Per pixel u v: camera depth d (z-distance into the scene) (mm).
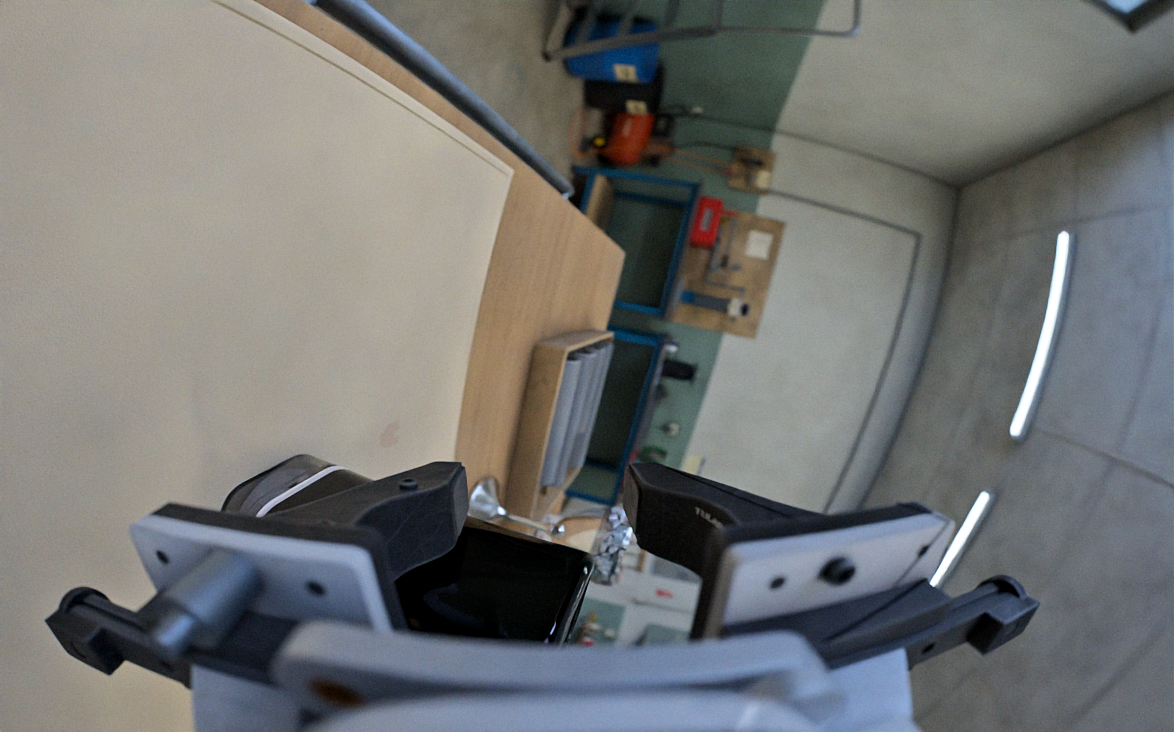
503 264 266
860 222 2595
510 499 420
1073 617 814
